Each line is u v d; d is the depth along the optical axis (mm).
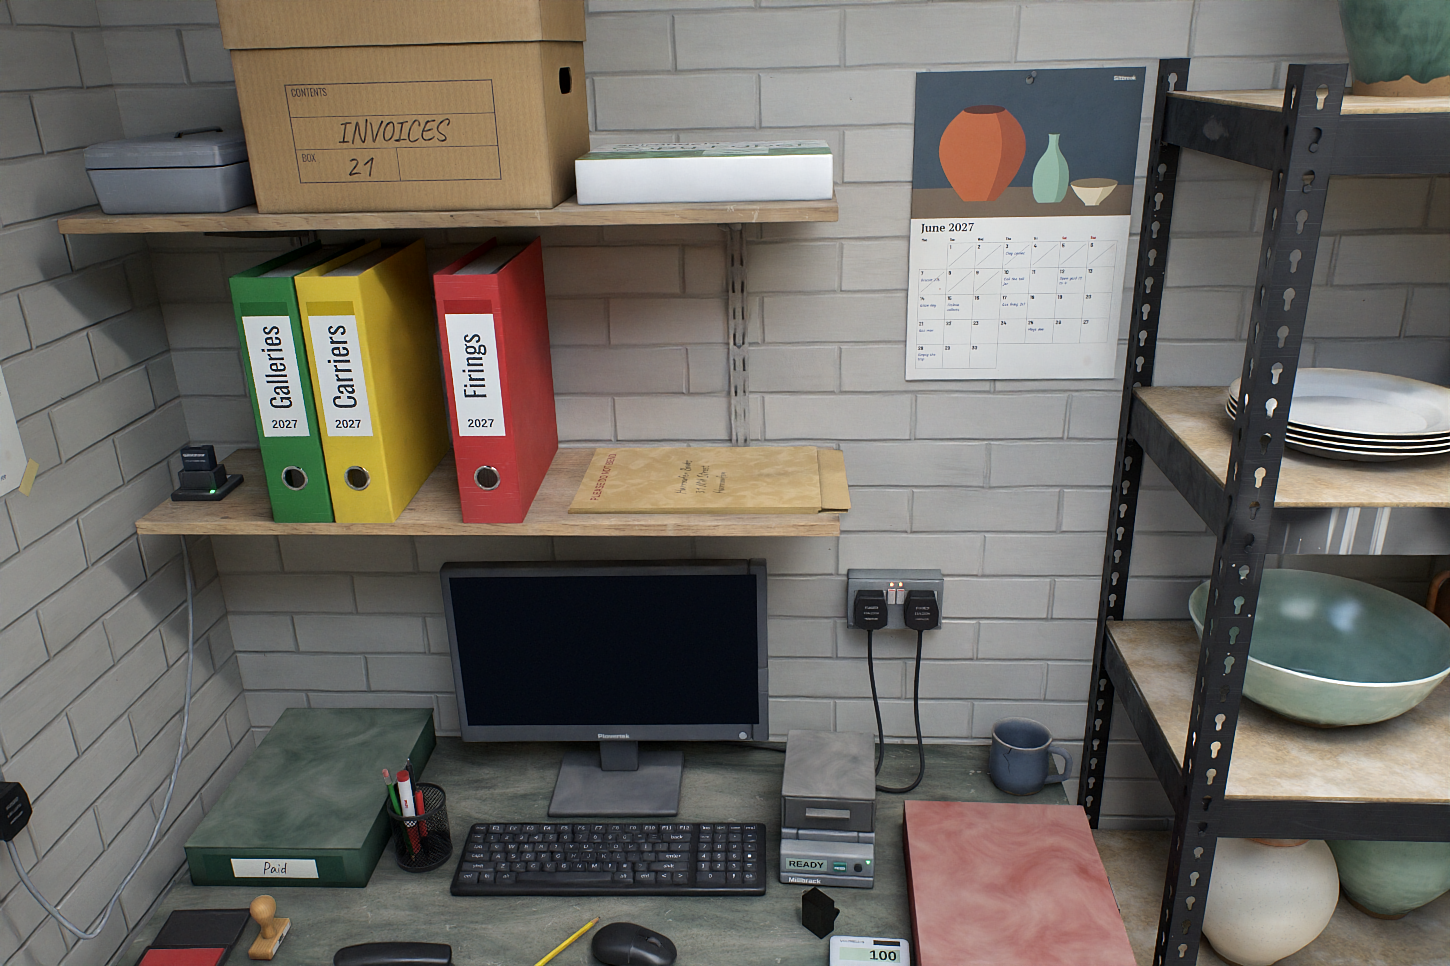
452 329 1326
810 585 1758
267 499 1514
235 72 1242
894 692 1820
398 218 1282
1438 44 1155
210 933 1484
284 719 1839
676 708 1693
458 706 1704
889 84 1476
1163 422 1450
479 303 1312
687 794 1739
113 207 1324
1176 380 1599
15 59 1351
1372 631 1547
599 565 1618
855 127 1499
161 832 1658
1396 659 1504
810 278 1578
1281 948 1506
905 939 1447
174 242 1618
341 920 1504
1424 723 1455
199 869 1562
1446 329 1547
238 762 1885
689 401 1658
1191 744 1323
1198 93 1376
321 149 1268
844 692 1826
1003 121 1479
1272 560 1692
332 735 1792
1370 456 1270
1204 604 1565
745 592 1616
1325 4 1408
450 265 1365
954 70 1465
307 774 1696
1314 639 1586
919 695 1819
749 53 1473
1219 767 1306
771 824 1667
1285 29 1421
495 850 1596
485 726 1716
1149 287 1552
